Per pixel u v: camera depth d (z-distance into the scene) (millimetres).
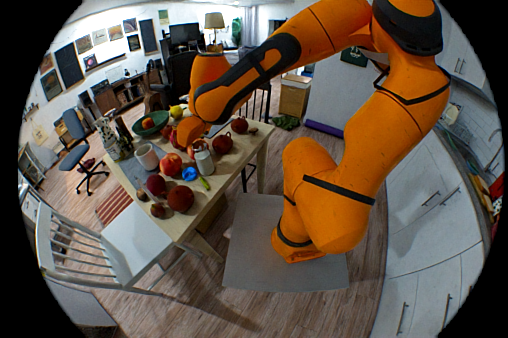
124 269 479
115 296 613
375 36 148
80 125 989
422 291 372
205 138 712
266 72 227
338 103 1811
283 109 2357
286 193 334
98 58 1782
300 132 2082
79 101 1816
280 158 1700
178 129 405
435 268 375
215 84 254
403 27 86
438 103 110
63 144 1589
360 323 597
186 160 605
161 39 2957
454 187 444
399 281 584
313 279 421
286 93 2143
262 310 732
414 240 645
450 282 236
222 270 910
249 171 1557
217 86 254
